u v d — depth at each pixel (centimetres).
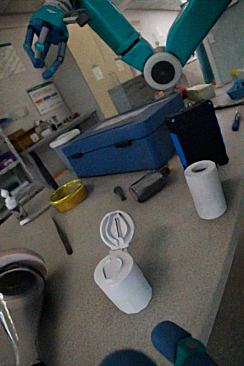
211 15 37.7
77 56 254.3
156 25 532.5
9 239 56.0
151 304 22.1
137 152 51.2
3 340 25.9
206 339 18.2
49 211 60.3
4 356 23.6
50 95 288.1
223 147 37.9
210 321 19.0
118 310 23.2
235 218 27.1
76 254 36.6
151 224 34.6
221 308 86.8
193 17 38.5
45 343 23.0
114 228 26.8
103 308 24.4
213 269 22.3
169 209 35.8
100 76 282.7
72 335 22.6
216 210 28.2
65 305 27.2
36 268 30.5
